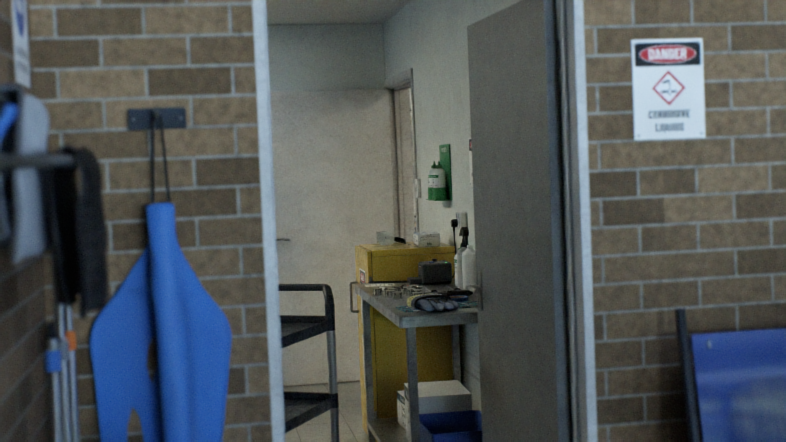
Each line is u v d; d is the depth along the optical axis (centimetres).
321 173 794.2
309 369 797.4
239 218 329.9
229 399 331.4
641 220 350.0
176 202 326.8
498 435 431.7
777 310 358.6
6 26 277.8
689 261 353.1
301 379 796.5
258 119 329.7
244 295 331.0
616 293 349.6
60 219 241.8
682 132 350.9
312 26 804.5
